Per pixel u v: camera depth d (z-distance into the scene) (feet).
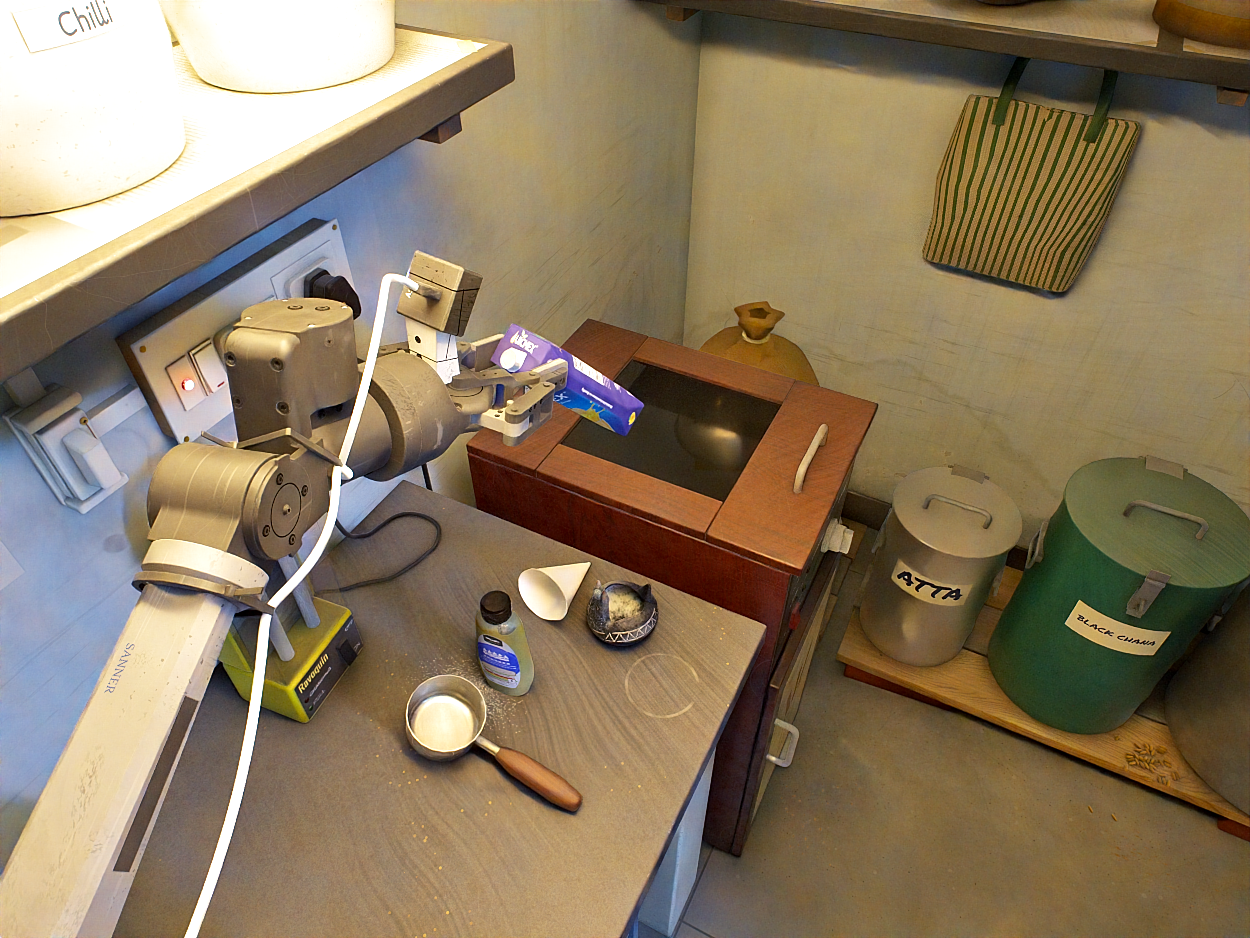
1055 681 5.171
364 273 3.166
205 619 1.268
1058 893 4.994
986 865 5.111
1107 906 4.941
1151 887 5.017
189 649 1.243
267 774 2.800
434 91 1.973
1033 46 3.589
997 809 5.361
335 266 2.873
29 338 1.316
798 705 5.547
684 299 6.530
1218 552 4.443
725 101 5.421
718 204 5.908
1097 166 4.506
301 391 1.446
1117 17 3.724
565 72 3.970
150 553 1.291
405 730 2.914
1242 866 5.104
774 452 3.640
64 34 1.344
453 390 1.849
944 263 5.135
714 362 4.111
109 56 1.416
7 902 1.077
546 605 3.293
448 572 3.422
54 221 1.484
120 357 2.371
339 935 2.444
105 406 2.346
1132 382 5.326
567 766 2.818
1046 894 4.990
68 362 2.240
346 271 2.935
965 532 5.025
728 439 4.191
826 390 3.950
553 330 4.707
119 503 2.522
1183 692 5.300
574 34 3.935
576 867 2.581
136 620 1.264
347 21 1.870
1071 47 3.528
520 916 2.480
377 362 1.720
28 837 1.116
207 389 2.546
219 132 1.766
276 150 1.700
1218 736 4.968
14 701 2.418
